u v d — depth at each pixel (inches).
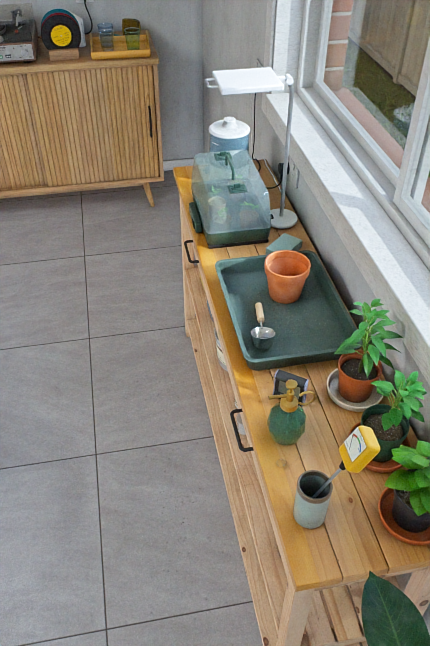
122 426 87.59
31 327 103.16
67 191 126.50
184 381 94.08
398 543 42.80
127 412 89.51
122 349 99.27
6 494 79.29
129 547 73.91
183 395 91.97
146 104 115.69
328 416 51.26
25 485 80.31
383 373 56.24
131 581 70.79
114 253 119.03
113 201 133.44
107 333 102.09
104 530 75.56
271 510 45.67
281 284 59.68
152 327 103.20
